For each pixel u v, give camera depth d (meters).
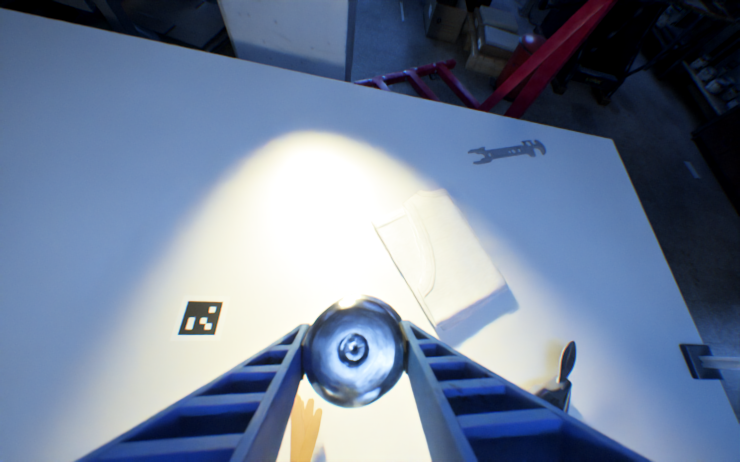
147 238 0.377
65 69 0.460
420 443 0.346
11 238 0.342
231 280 0.378
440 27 2.102
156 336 0.333
